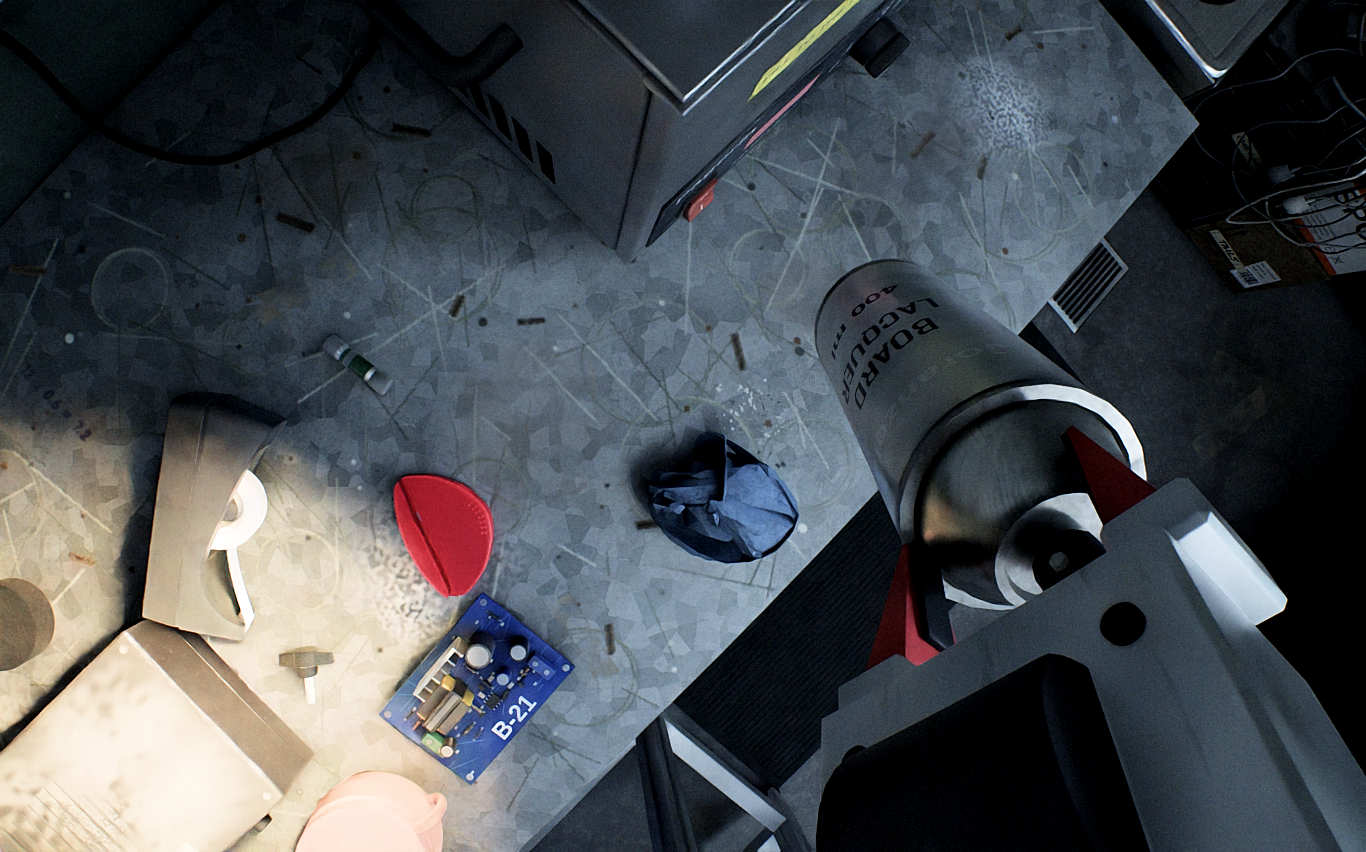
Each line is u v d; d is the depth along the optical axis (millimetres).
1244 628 98
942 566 182
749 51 218
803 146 537
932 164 549
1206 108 1222
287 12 490
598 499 526
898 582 173
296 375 498
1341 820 67
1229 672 78
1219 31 559
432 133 505
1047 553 156
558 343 520
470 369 513
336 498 504
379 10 270
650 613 532
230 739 437
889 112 545
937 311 239
